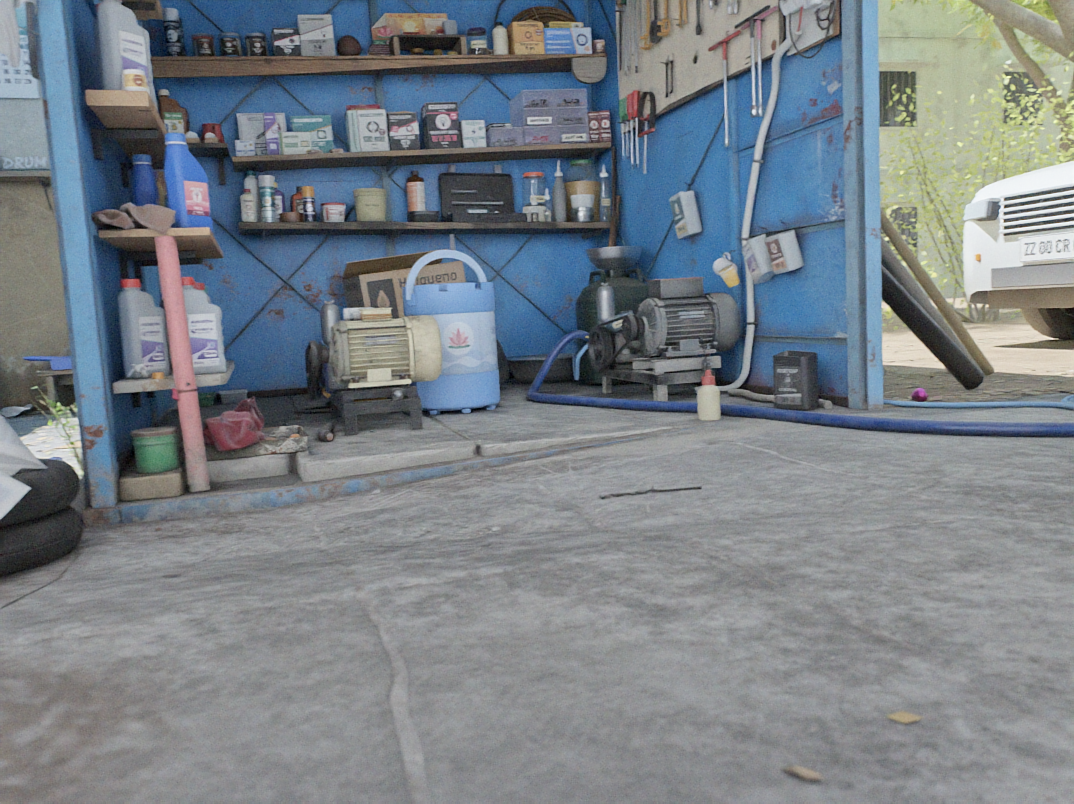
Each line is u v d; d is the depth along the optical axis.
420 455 2.441
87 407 2.170
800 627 1.006
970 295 5.146
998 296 4.967
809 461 2.011
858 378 2.779
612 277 4.059
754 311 3.366
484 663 0.952
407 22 4.424
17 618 1.258
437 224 4.274
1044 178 4.566
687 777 0.706
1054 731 0.755
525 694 0.871
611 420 2.842
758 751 0.740
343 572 1.394
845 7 2.705
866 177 2.678
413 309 3.246
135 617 1.169
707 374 2.717
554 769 0.728
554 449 2.497
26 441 3.130
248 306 4.372
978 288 4.931
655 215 4.121
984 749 0.727
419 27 4.431
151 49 4.175
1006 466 1.815
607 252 3.981
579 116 4.733
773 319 3.247
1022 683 0.841
